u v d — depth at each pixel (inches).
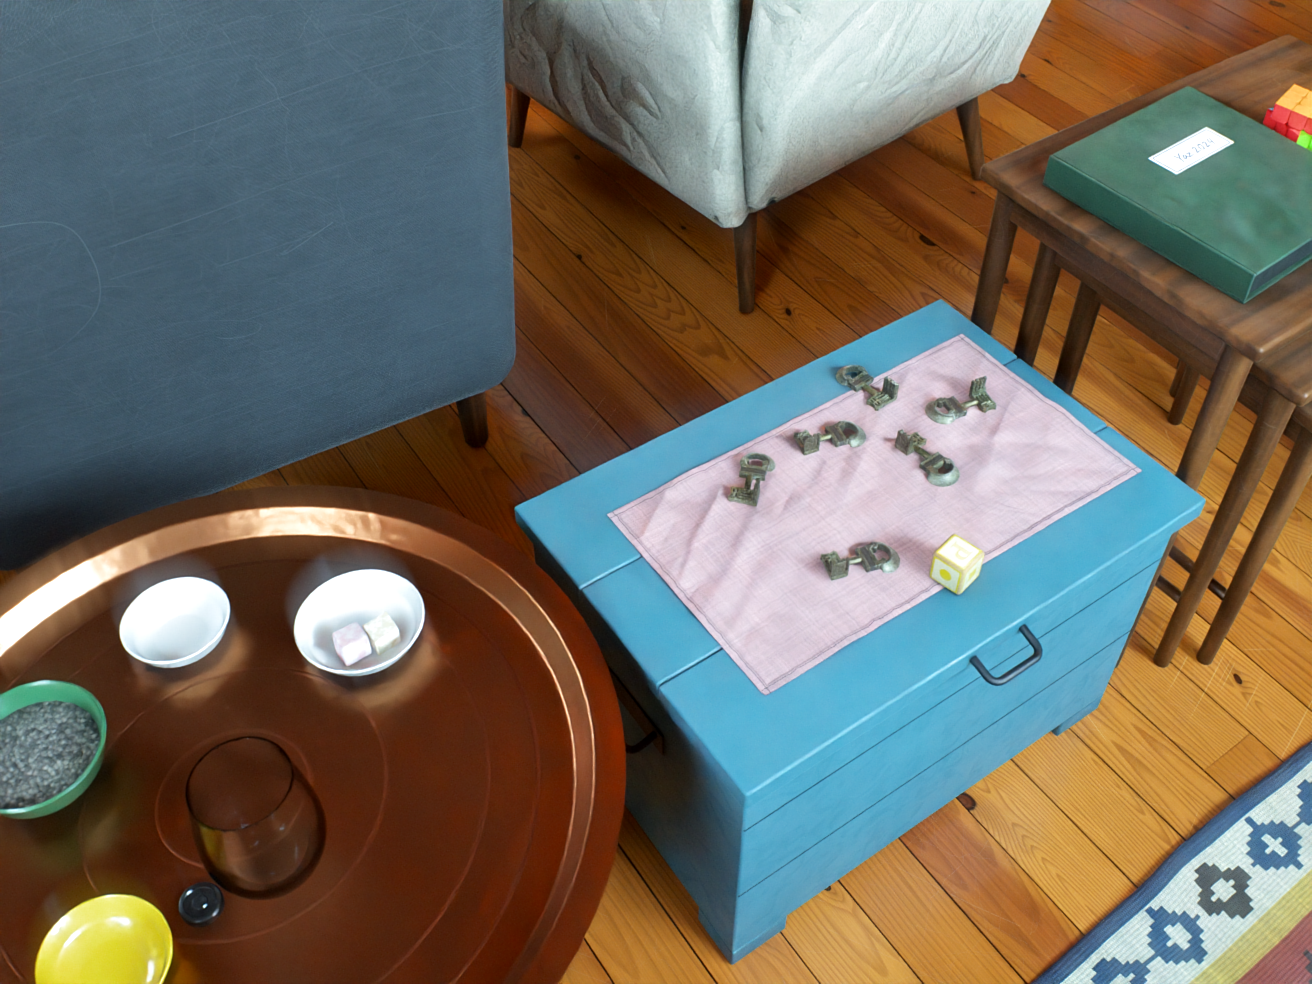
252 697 42.20
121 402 52.32
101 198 45.20
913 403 52.03
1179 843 54.03
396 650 43.02
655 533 47.21
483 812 39.27
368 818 39.16
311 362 56.21
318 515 46.89
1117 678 59.89
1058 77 98.07
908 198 86.95
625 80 72.30
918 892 52.60
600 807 38.34
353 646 42.27
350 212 51.60
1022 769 56.57
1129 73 98.58
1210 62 99.99
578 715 41.14
